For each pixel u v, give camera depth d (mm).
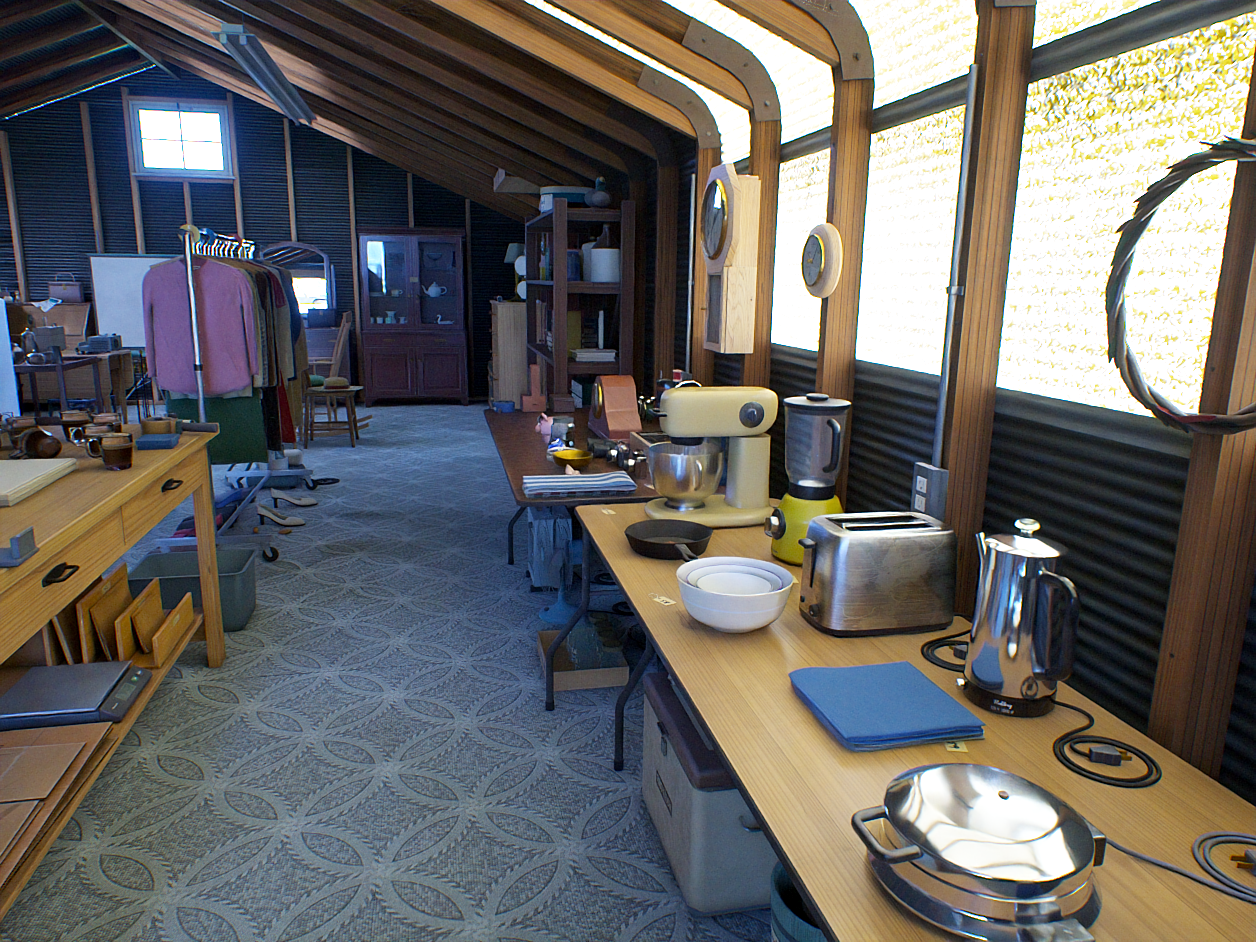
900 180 2078
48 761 2047
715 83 2688
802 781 1130
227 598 3386
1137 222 1221
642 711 2849
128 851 2123
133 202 8796
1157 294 1356
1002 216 1667
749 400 2274
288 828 2221
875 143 2197
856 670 1398
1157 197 1190
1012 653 1290
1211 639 1211
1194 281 1283
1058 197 1565
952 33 1849
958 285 1706
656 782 2201
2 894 1683
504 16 3080
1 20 6291
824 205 2493
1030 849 857
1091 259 1483
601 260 4456
